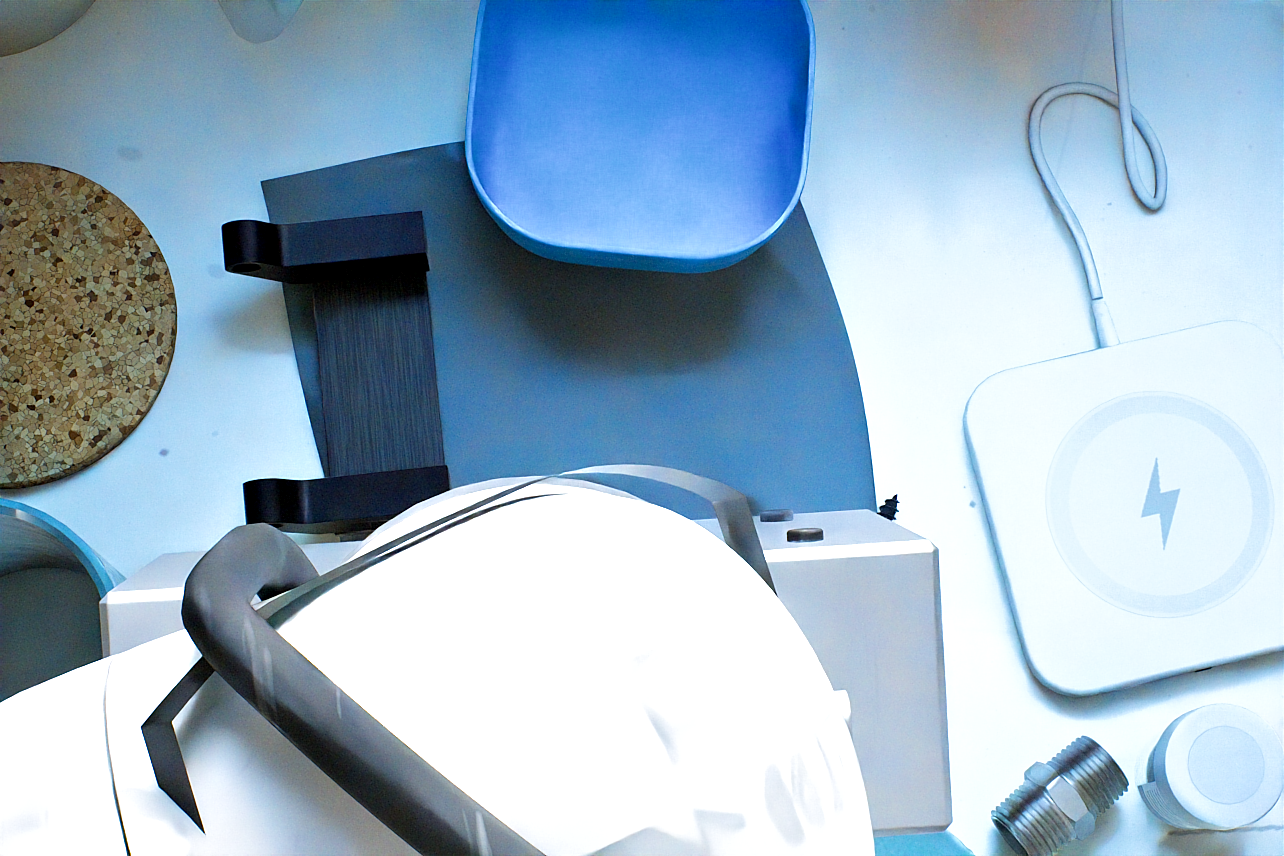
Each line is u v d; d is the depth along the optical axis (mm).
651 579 264
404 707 256
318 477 709
